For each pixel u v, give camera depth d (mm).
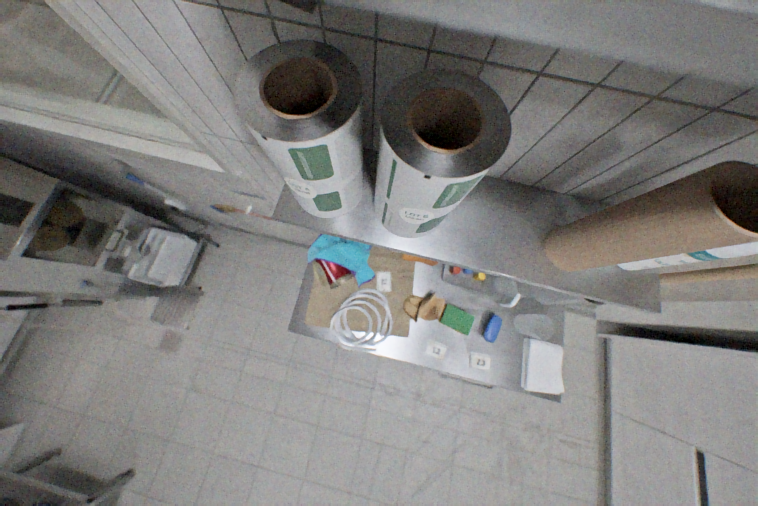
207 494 1309
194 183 916
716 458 953
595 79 249
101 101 1936
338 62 244
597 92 261
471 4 78
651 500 1109
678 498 1028
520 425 1420
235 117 460
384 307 719
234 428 1389
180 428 1384
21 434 1362
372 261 773
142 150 712
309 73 256
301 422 1403
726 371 982
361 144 295
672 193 239
